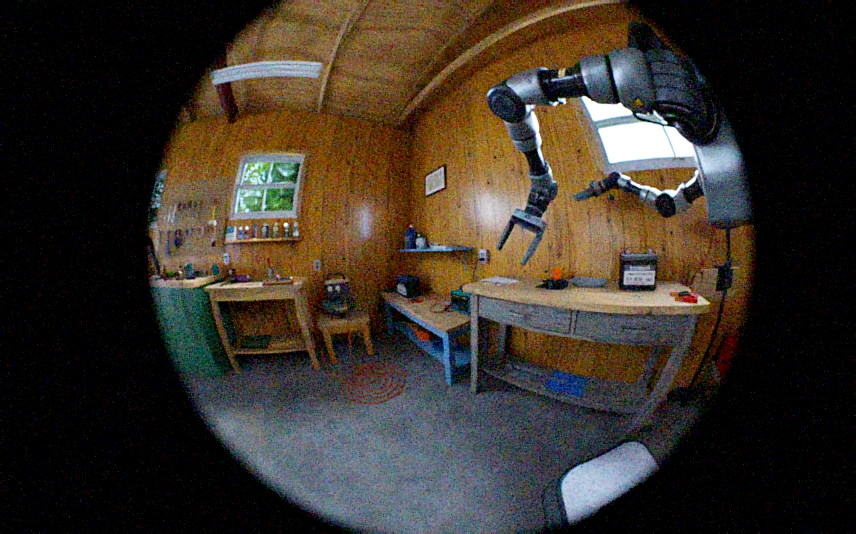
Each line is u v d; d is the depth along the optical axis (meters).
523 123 0.302
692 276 0.259
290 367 0.888
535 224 0.483
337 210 1.721
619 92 0.088
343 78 1.172
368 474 0.239
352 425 0.560
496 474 0.290
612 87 0.093
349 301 1.457
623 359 0.557
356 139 1.806
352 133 1.757
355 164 1.836
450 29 0.961
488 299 0.902
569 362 0.845
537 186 0.478
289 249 1.337
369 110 1.779
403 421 0.688
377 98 1.662
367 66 1.169
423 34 0.973
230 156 0.639
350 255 1.827
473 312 0.980
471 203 1.513
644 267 0.439
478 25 0.923
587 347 0.770
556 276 0.893
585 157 0.770
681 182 0.300
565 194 0.909
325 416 0.551
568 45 0.516
